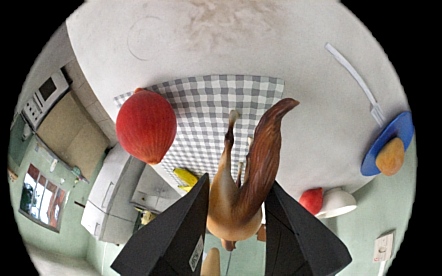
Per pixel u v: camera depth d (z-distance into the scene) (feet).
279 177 0.790
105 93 0.404
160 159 0.394
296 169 0.669
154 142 0.336
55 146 2.142
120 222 3.890
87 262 3.240
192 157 0.773
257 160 0.216
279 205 0.183
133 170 4.775
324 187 0.791
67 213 3.212
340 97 0.236
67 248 2.359
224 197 0.277
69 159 2.994
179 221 0.167
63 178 2.999
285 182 0.836
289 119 0.405
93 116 3.957
